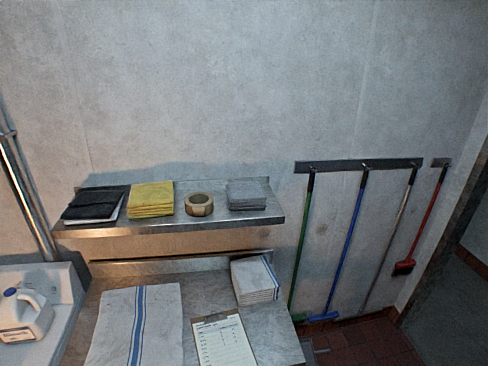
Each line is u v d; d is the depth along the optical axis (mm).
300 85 1100
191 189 1214
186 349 1046
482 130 1314
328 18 982
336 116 1197
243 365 994
